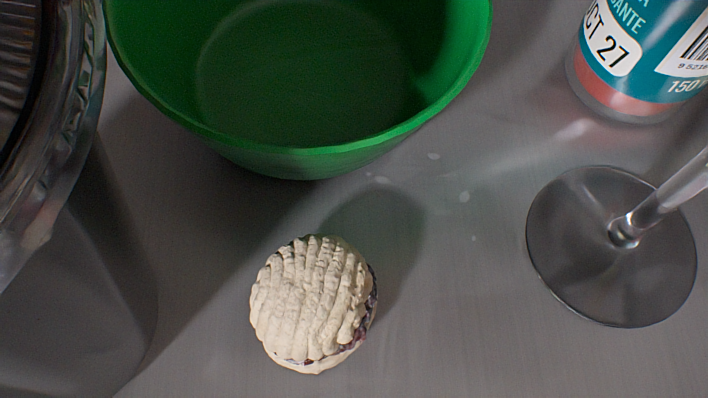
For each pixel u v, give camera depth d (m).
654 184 0.217
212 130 0.156
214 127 0.208
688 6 0.173
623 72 0.204
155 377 0.179
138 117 0.217
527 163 0.218
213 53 0.222
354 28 0.231
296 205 0.205
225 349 0.183
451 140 0.220
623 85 0.208
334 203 0.206
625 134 0.226
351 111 0.215
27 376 0.109
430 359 0.186
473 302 0.194
